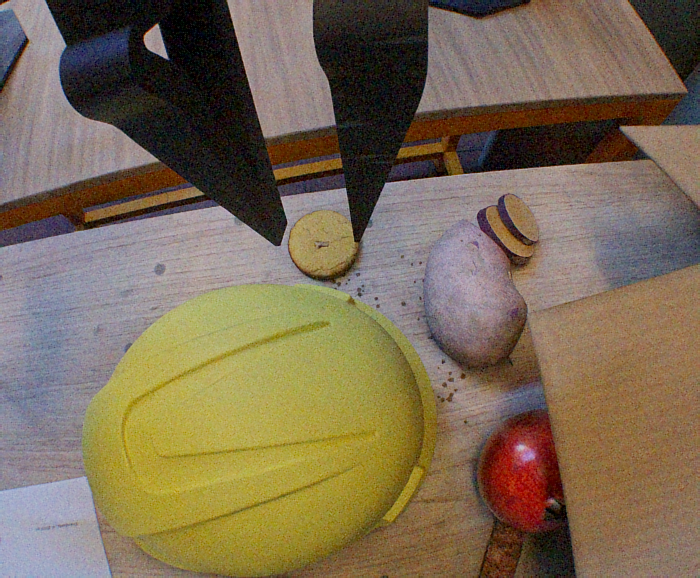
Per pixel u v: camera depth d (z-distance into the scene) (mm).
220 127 114
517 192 468
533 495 296
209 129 109
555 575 351
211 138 110
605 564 220
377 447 254
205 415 228
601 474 234
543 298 432
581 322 259
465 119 481
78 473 372
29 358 404
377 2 71
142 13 85
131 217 1445
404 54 76
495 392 404
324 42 76
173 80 96
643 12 864
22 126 450
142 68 86
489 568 335
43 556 343
